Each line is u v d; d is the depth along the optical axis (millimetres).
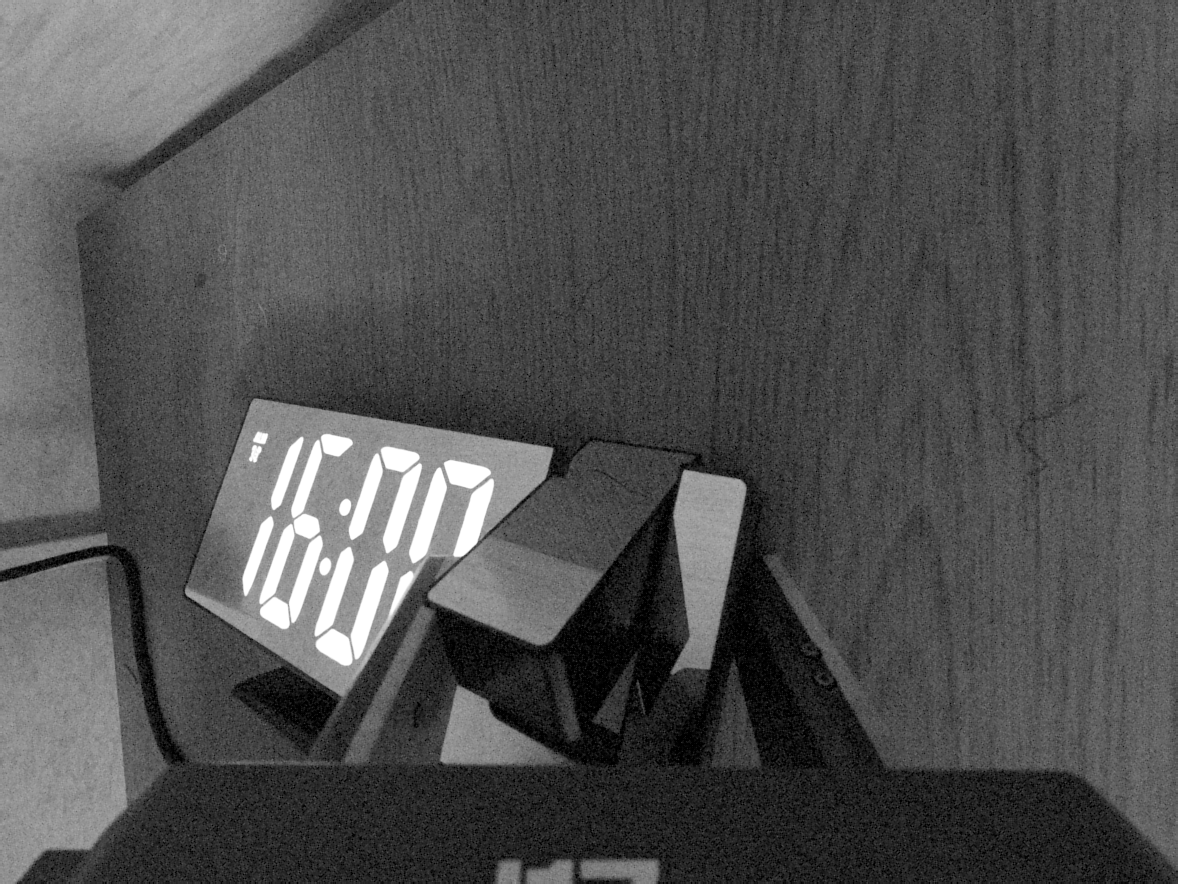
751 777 55
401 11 186
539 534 113
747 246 127
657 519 112
